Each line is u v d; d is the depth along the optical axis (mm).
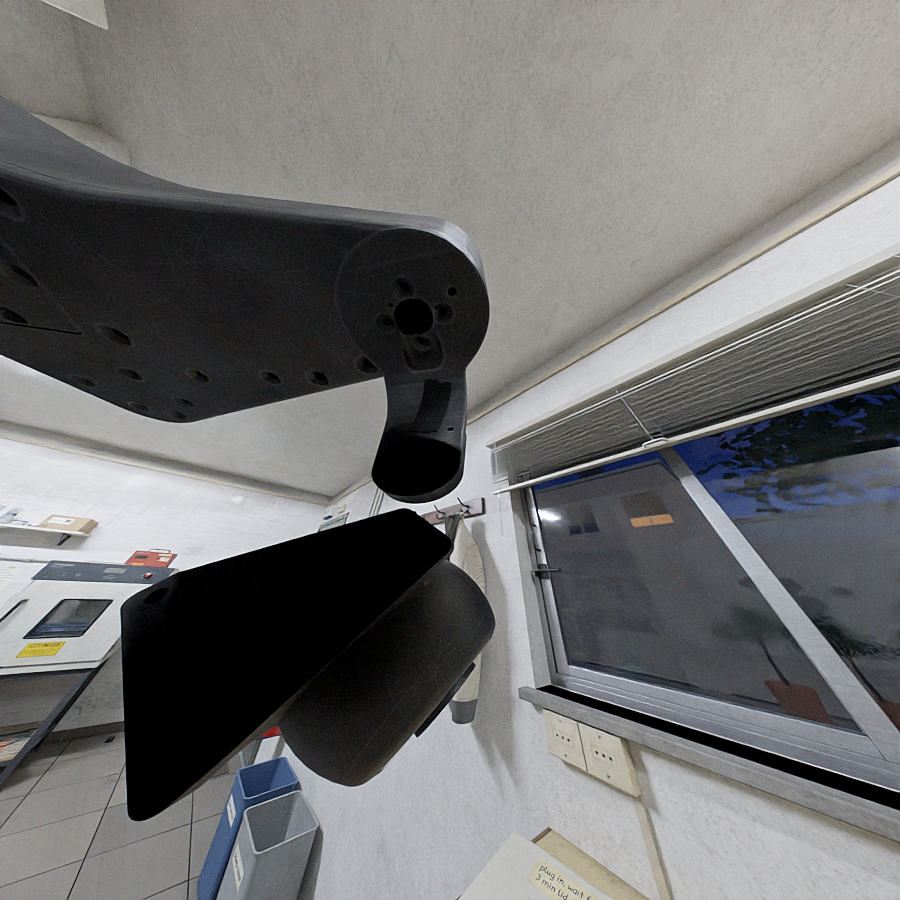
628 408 788
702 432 601
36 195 56
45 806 1211
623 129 690
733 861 363
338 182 807
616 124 683
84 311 81
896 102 634
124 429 2252
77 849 1031
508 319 1183
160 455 2704
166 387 112
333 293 72
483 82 637
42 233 63
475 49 598
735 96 637
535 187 796
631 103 653
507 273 1013
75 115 683
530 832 524
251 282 71
